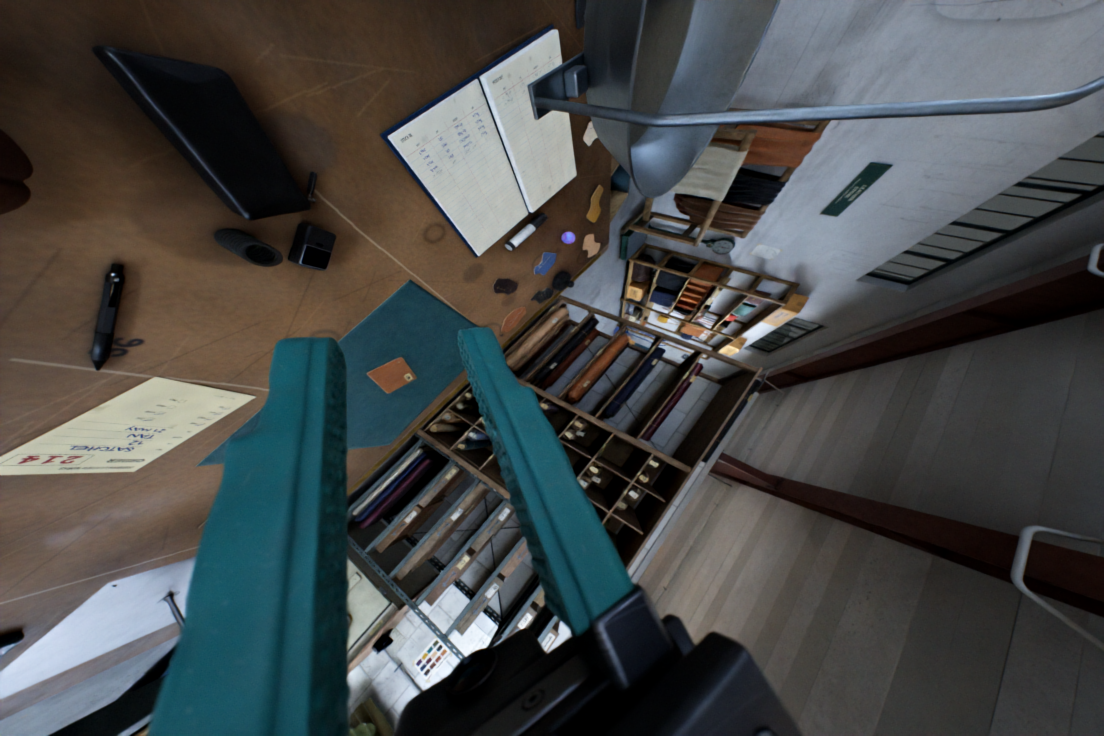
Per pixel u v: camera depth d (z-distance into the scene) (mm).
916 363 2169
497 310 685
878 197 1969
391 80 282
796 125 1835
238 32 204
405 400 625
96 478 299
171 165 217
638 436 1840
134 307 246
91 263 216
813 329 3629
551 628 1551
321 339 73
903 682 1109
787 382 3785
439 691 60
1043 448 1231
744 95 1825
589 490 1918
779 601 1780
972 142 1544
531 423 71
